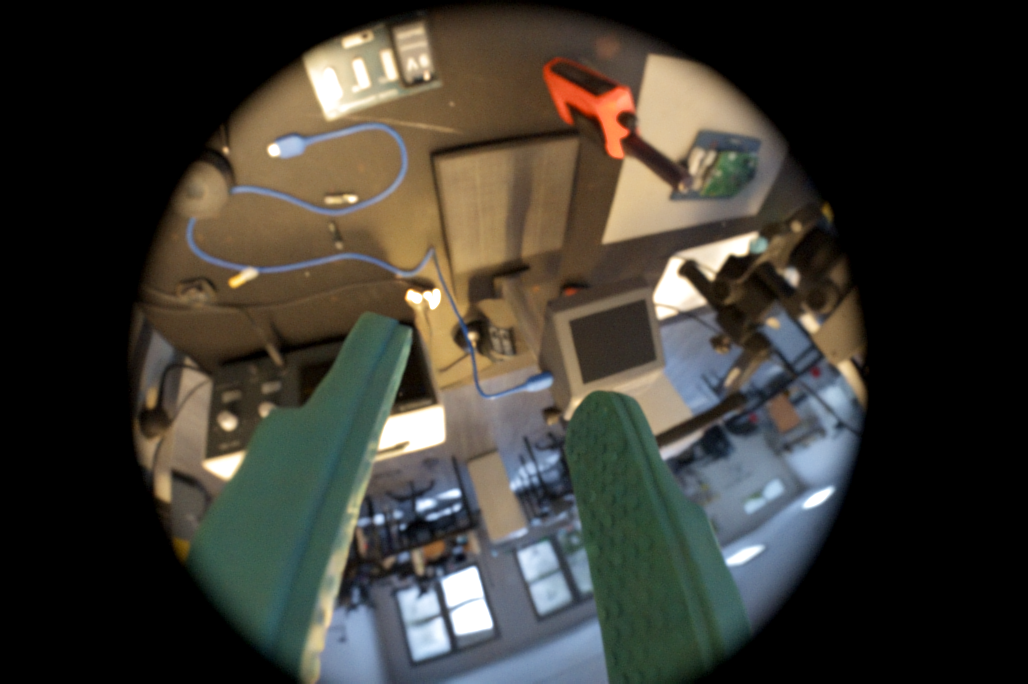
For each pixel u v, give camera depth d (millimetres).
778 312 419
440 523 6322
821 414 5506
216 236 297
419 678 5086
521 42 252
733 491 6940
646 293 255
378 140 288
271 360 433
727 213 535
